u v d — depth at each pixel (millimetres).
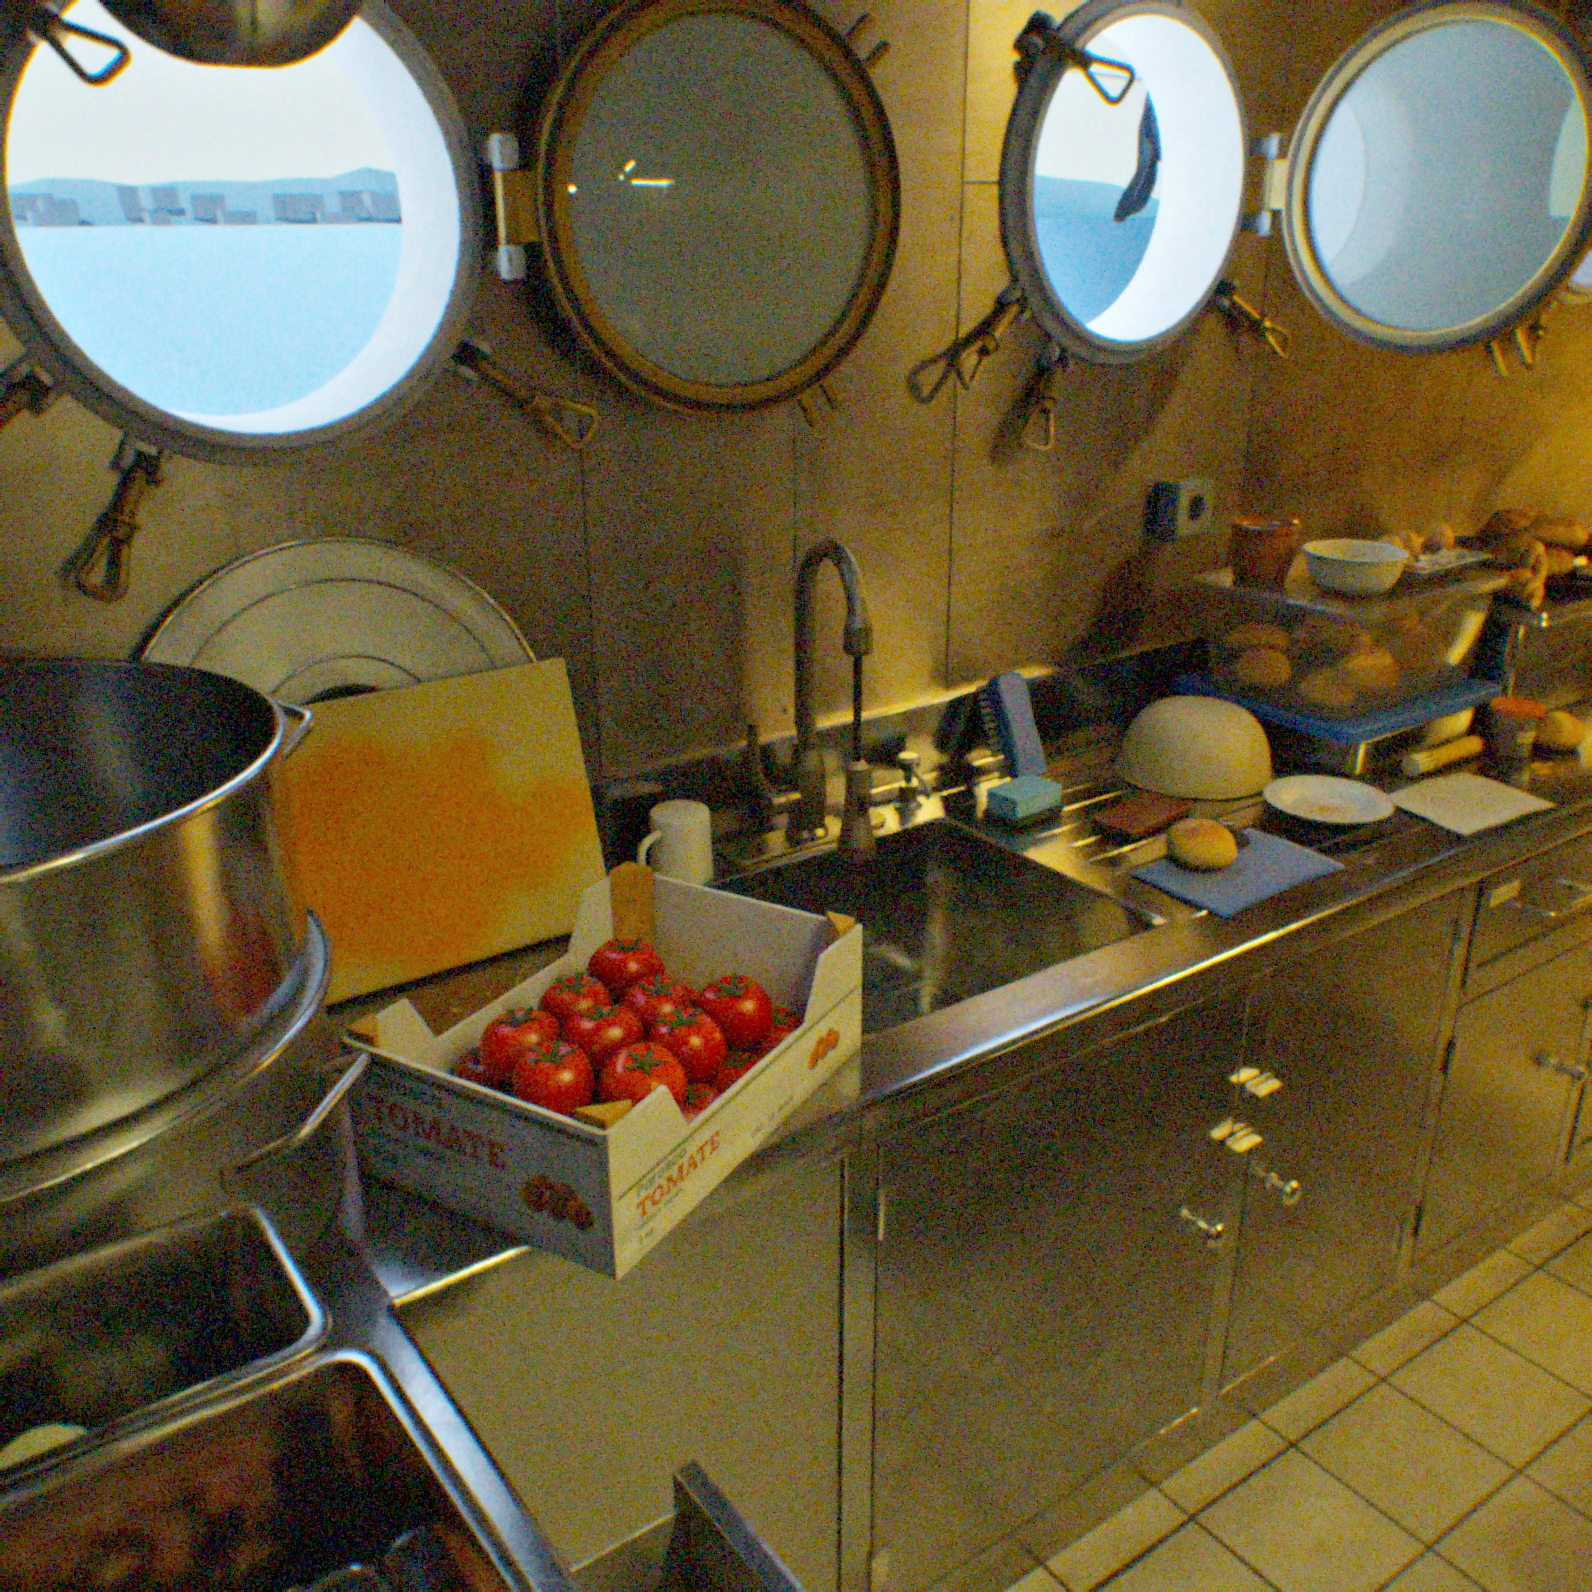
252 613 1498
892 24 1749
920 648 2072
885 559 1988
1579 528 2424
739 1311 1394
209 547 1472
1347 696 2148
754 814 1962
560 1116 1119
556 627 1726
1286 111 2179
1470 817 2003
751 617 1885
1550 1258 2523
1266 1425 2180
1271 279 2270
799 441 1848
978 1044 1466
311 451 1492
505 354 1592
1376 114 2001
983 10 1817
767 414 1809
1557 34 1804
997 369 2002
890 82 1771
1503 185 1903
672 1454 1399
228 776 1310
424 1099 1193
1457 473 2725
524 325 1594
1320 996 1838
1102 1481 1881
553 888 1670
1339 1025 1887
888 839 1975
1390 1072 2008
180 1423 814
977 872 1979
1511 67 1862
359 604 1558
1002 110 1879
